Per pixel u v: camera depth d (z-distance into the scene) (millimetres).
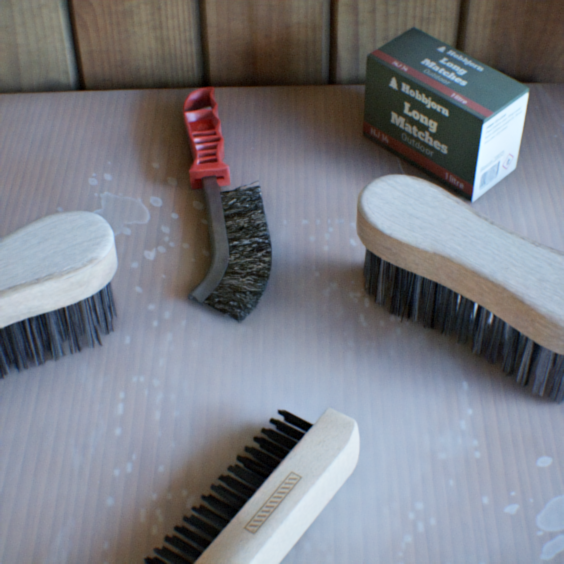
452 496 652
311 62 965
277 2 921
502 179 863
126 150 893
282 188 857
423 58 843
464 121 802
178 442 682
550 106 933
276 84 981
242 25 936
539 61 968
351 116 923
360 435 685
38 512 645
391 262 712
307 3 922
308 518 626
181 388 714
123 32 938
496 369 723
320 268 792
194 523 616
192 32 940
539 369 688
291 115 925
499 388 711
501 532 633
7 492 655
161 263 798
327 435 649
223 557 590
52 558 623
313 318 757
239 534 601
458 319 736
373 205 716
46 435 686
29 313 679
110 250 692
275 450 651
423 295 772
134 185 861
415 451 676
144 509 647
